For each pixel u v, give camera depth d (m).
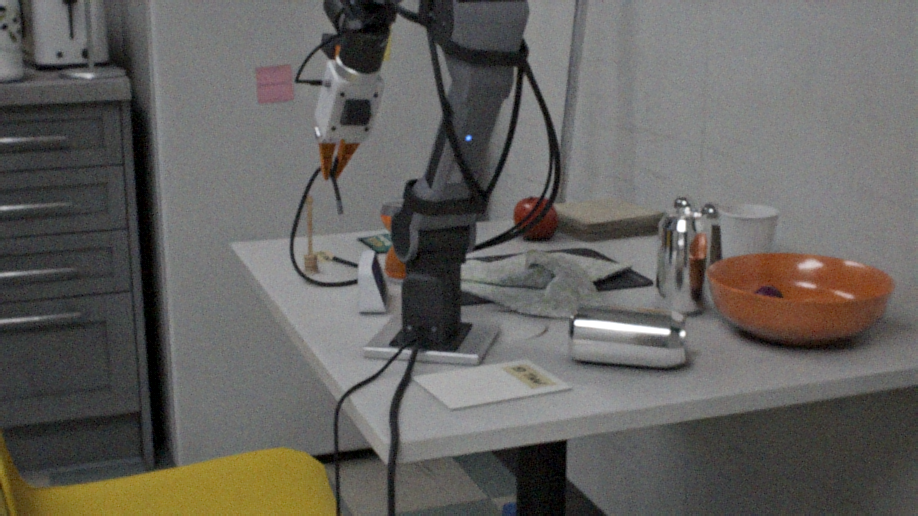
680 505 2.139
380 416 1.224
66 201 2.664
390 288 1.671
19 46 2.570
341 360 1.387
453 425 1.202
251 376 2.751
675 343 1.326
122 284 2.741
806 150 1.711
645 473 2.254
